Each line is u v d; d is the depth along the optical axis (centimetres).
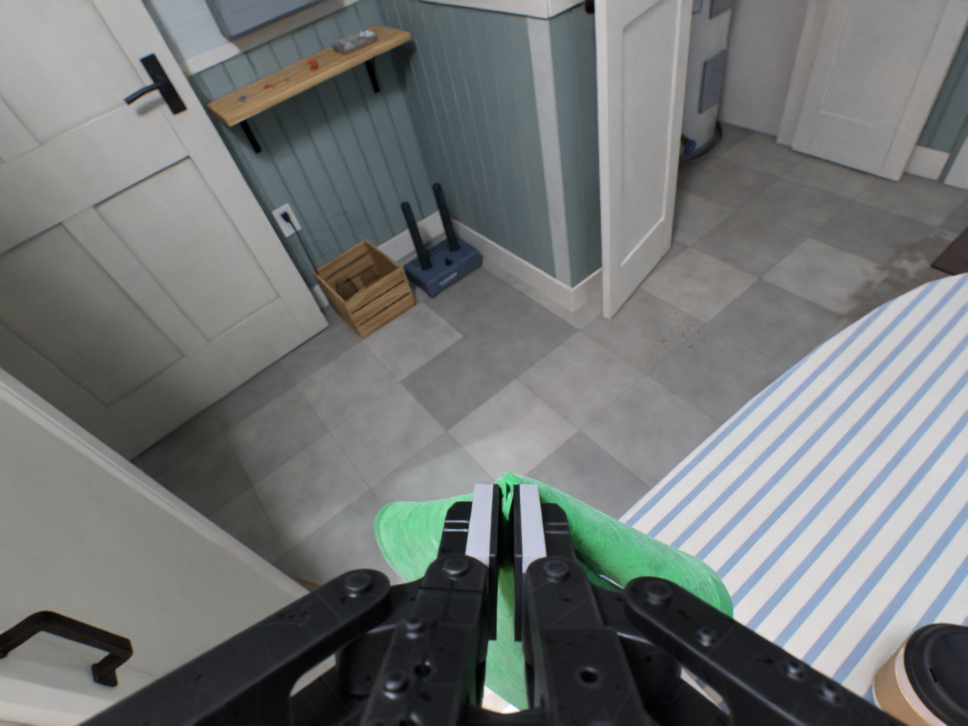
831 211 200.1
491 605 11.2
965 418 51.1
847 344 59.6
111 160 140.9
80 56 127.0
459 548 11.9
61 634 32.7
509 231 197.4
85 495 54.4
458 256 215.8
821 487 49.8
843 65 194.9
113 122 136.9
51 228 141.1
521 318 196.7
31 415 54.6
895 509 47.1
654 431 154.4
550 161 153.0
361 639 9.3
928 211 189.5
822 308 170.8
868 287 172.5
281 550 154.1
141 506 65.2
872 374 56.5
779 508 49.4
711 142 243.8
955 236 179.1
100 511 55.0
